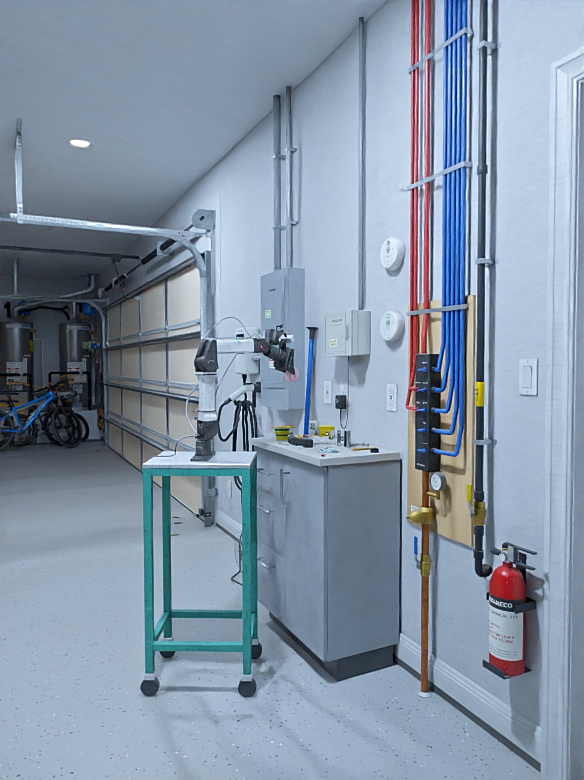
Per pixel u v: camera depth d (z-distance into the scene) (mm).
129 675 2348
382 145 2478
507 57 1860
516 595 1769
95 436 9885
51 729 2001
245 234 3893
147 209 5690
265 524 2735
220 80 3113
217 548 3971
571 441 1667
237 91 3239
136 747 1906
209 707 2128
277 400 3240
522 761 1835
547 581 1734
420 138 2253
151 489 2175
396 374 2418
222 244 4305
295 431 3272
